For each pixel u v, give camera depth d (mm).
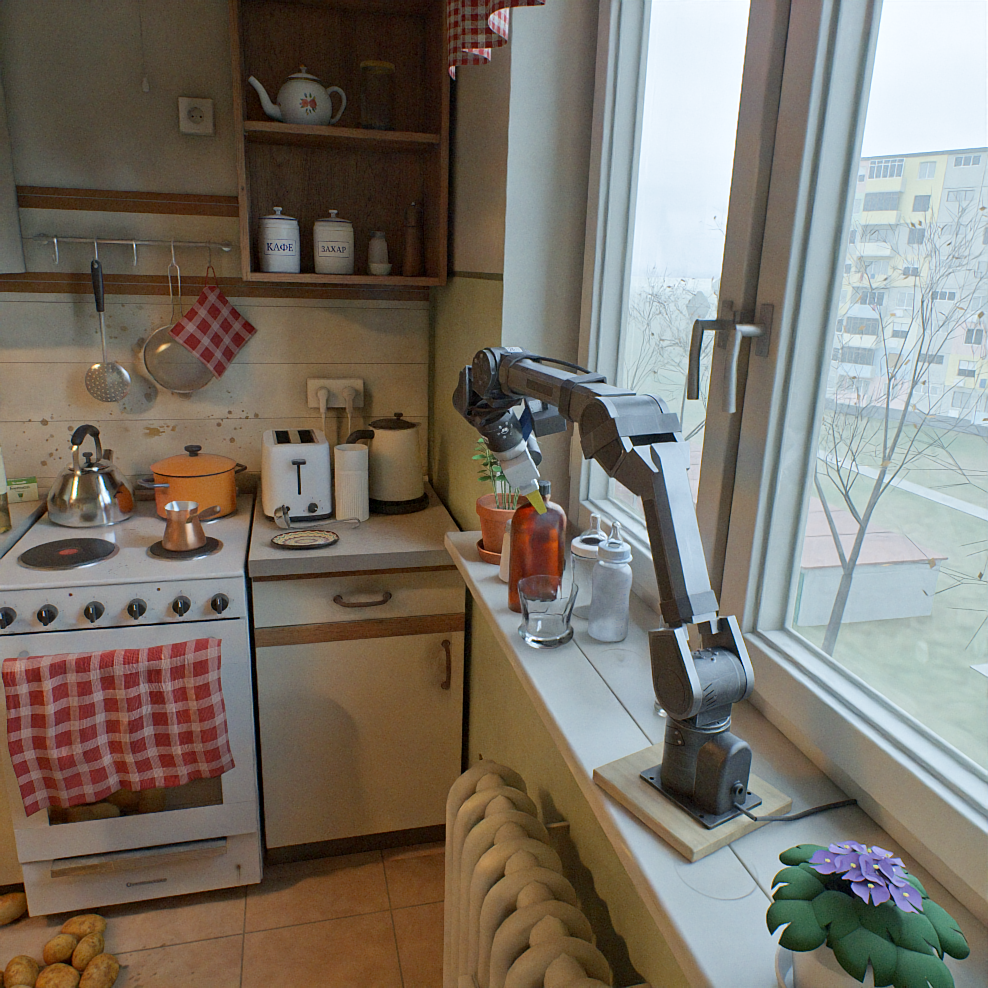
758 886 728
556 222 1499
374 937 1792
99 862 1720
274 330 2114
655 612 1299
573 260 1527
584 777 880
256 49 1916
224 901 1878
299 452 1874
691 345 1005
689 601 788
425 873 1986
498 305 1546
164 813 1751
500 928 1009
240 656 1694
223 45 1913
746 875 735
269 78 1939
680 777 809
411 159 2070
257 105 1949
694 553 804
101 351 2025
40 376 2006
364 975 1695
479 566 1473
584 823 1176
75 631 1598
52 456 2065
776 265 901
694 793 805
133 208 1954
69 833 1709
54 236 1891
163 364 1973
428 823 2003
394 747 1918
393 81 2009
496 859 1103
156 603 1625
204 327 1991
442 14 1782
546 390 964
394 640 1840
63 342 1998
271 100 1954
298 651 1790
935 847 704
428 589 1826
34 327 1973
